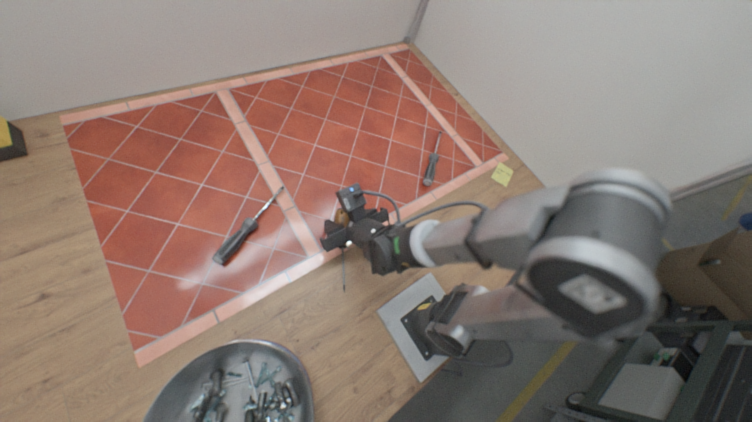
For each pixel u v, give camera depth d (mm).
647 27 499
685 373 1316
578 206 173
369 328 511
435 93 872
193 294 471
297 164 636
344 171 657
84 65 528
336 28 771
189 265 490
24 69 486
